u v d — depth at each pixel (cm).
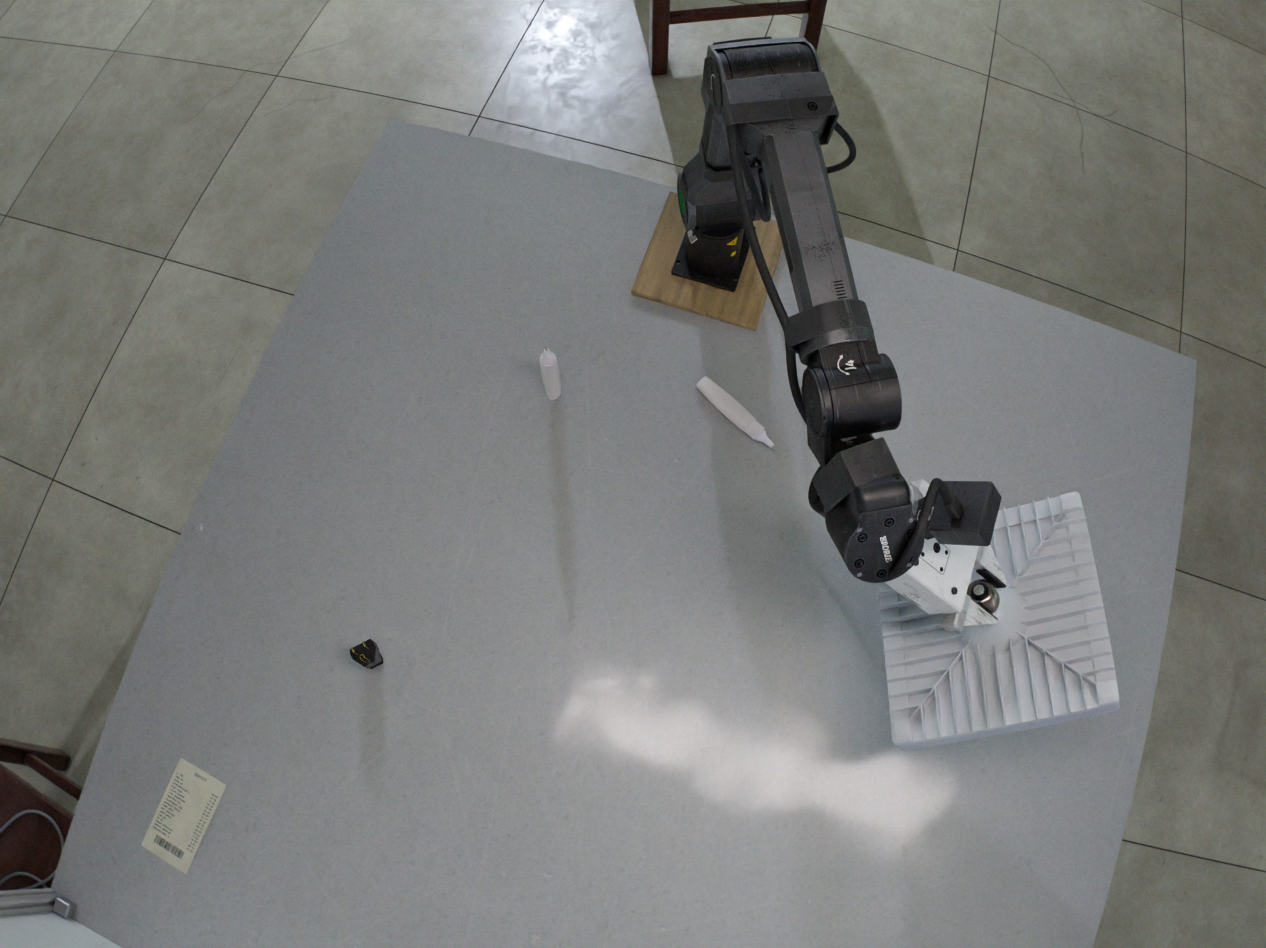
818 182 70.0
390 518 105.5
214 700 98.6
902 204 224.6
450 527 105.2
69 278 219.5
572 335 112.8
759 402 110.0
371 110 234.5
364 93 236.5
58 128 236.6
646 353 112.0
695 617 101.9
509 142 230.3
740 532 105.0
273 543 104.5
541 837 94.4
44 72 244.7
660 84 236.5
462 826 94.7
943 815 94.8
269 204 225.2
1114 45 245.8
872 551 65.8
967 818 94.6
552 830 94.7
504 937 90.9
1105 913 170.6
